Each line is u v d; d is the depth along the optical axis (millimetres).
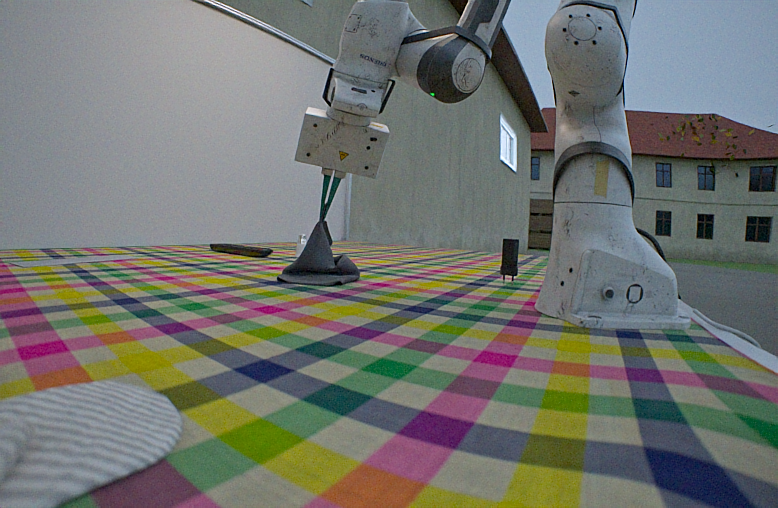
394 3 451
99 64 784
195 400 180
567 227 422
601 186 389
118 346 232
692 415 154
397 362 273
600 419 167
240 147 1312
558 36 346
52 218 730
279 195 1510
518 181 7789
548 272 452
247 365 244
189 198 1144
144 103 946
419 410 196
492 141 5619
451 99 504
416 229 3347
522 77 6034
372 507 112
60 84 705
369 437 165
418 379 241
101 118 826
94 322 271
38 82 664
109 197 886
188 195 1139
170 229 1088
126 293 401
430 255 1257
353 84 500
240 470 126
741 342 277
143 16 867
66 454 104
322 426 173
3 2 611
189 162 1129
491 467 137
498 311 452
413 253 1309
